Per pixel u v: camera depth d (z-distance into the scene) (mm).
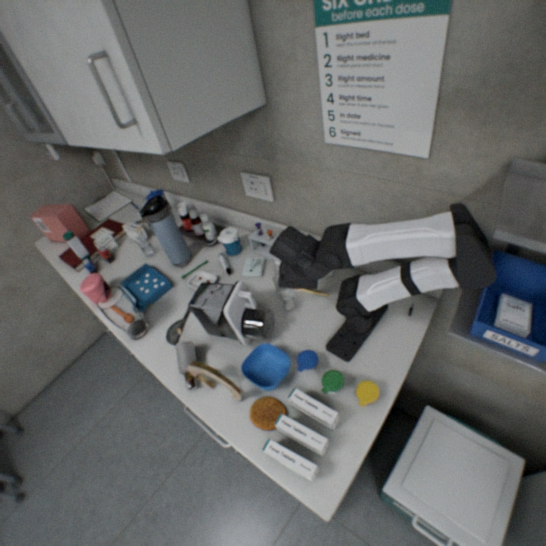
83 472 1351
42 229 1285
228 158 897
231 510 1162
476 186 502
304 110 622
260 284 875
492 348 479
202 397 649
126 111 485
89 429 1523
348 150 628
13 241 1373
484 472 717
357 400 588
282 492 1188
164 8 398
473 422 1031
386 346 663
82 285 881
